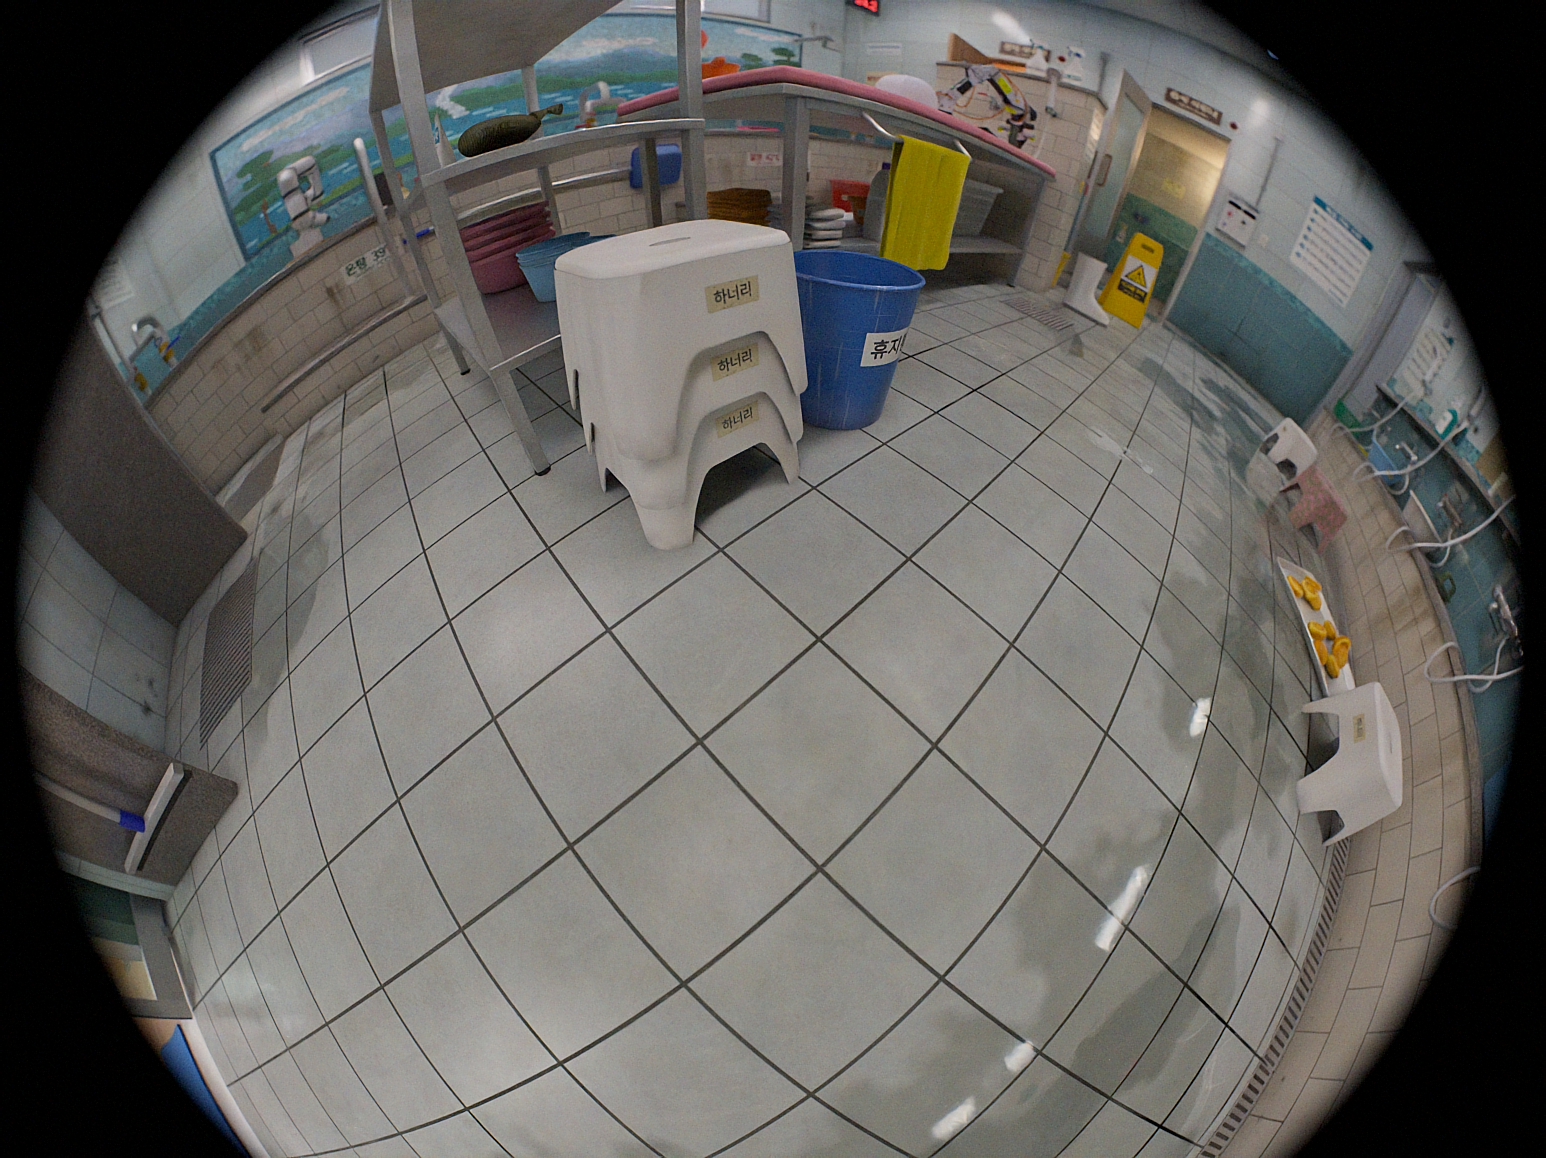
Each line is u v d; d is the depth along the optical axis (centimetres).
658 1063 28.6
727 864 40.9
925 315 114.9
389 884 34.9
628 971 34.2
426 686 49.3
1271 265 97.9
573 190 129.3
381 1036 22.6
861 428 77.7
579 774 45.1
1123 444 84.8
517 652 52.7
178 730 35.8
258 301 56.9
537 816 42.2
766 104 52.3
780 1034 31.2
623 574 59.3
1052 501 70.2
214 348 49.9
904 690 51.3
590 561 60.4
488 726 47.3
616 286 30.5
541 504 66.6
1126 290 151.5
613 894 38.5
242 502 76.3
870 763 46.8
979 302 130.9
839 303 53.3
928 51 145.6
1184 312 195.0
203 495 46.9
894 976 34.4
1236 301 147.3
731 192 86.8
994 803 44.0
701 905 38.6
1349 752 27.9
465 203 100.7
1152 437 89.8
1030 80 64.7
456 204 98.2
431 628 54.0
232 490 82.6
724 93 44.5
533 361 96.1
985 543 63.8
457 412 84.9
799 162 56.7
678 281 32.7
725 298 37.1
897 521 65.4
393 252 86.1
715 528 63.7
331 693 47.2
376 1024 23.5
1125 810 42.1
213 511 52.1
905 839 42.3
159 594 40.4
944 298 128.0
